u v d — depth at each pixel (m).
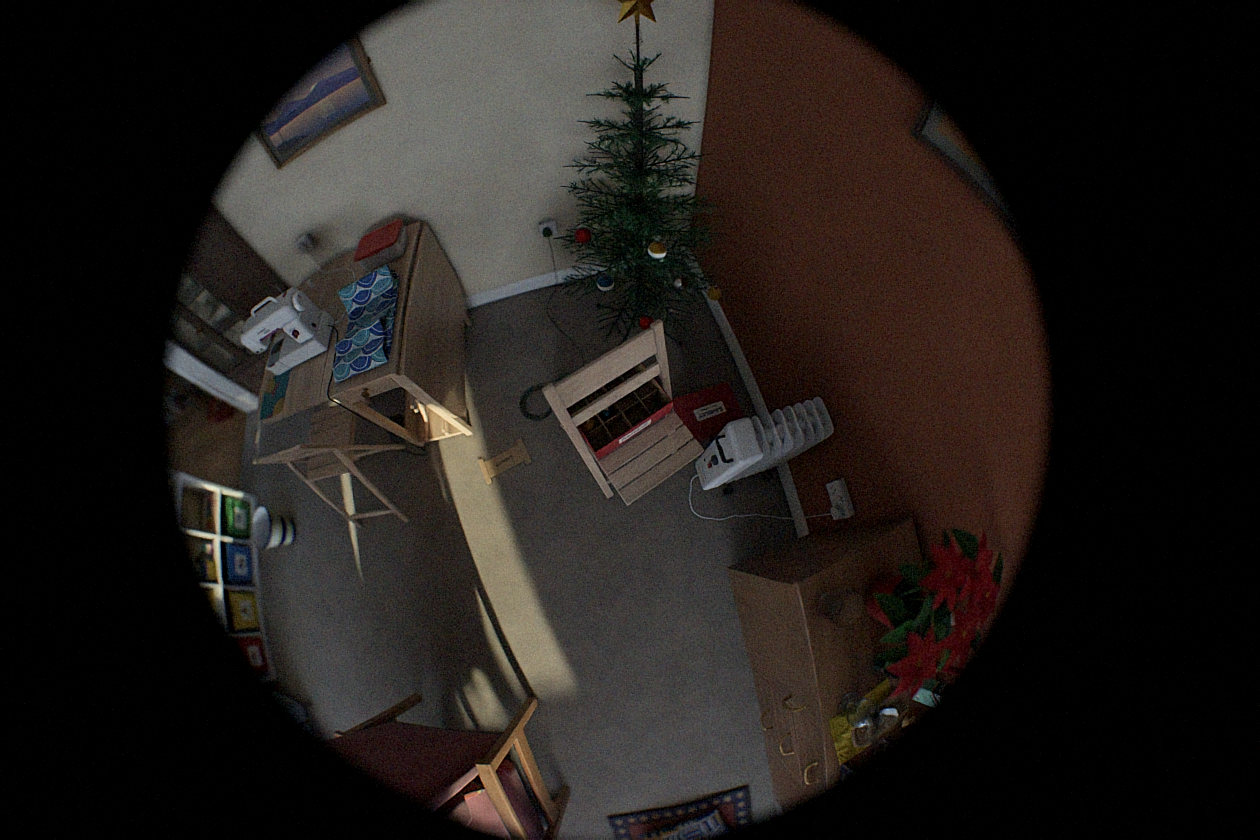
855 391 0.884
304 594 1.330
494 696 1.157
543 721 1.101
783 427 0.992
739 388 1.700
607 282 1.131
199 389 1.736
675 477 1.548
